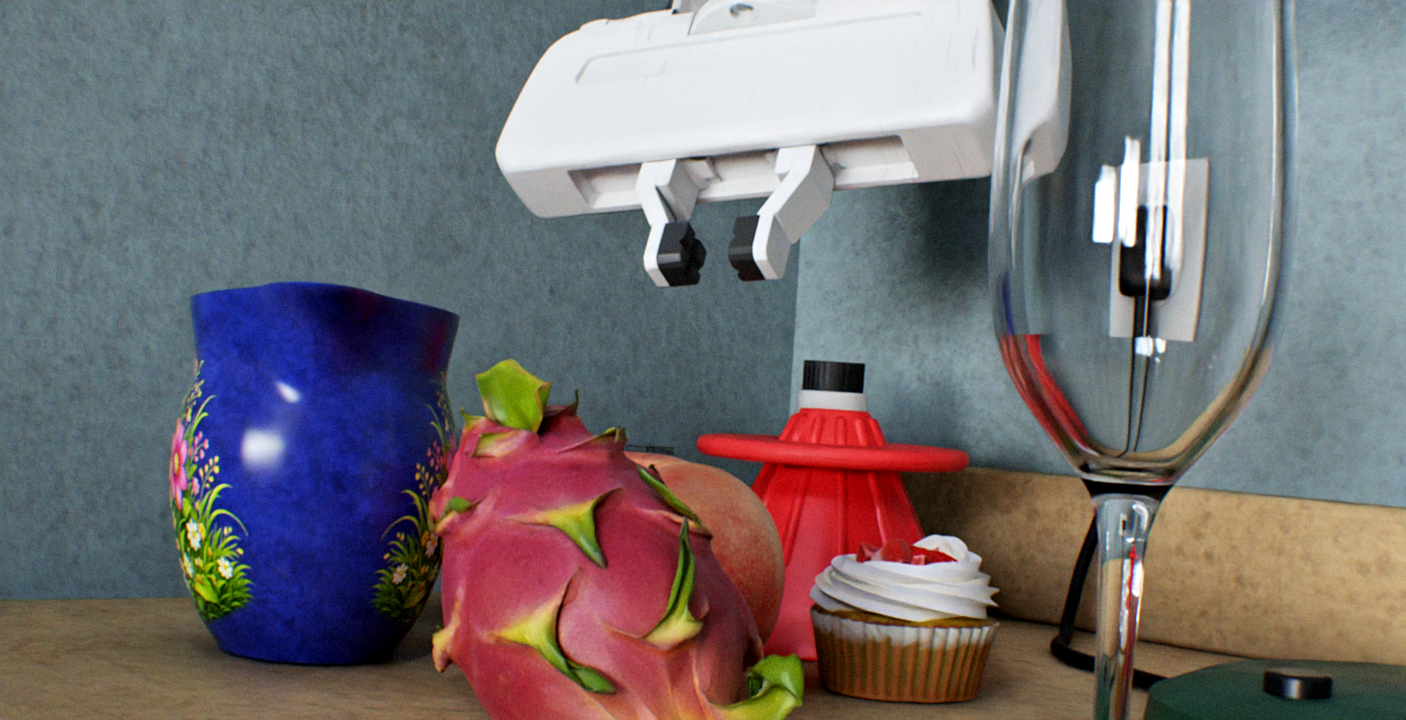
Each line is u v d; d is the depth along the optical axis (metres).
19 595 0.726
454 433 0.628
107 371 0.750
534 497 0.446
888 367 0.954
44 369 0.731
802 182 0.640
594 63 0.716
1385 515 0.709
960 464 0.721
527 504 0.445
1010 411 0.890
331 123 0.817
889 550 0.617
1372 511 0.713
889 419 0.951
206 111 0.776
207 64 0.776
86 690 0.524
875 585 0.607
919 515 0.899
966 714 0.590
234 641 0.600
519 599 0.431
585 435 0.475
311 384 0.582
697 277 0.655
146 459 0.762
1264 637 0.747
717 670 0.431
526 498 0.447
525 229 0.889
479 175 0.870
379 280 0.836
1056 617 0.831
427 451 0.605
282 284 0.564
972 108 0.619
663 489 0.452
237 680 0.562
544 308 0.898
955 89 0.624
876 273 0.965
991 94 0.621
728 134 0.657
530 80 0.722
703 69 0.684
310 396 0.583
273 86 0.797
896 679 0.604
